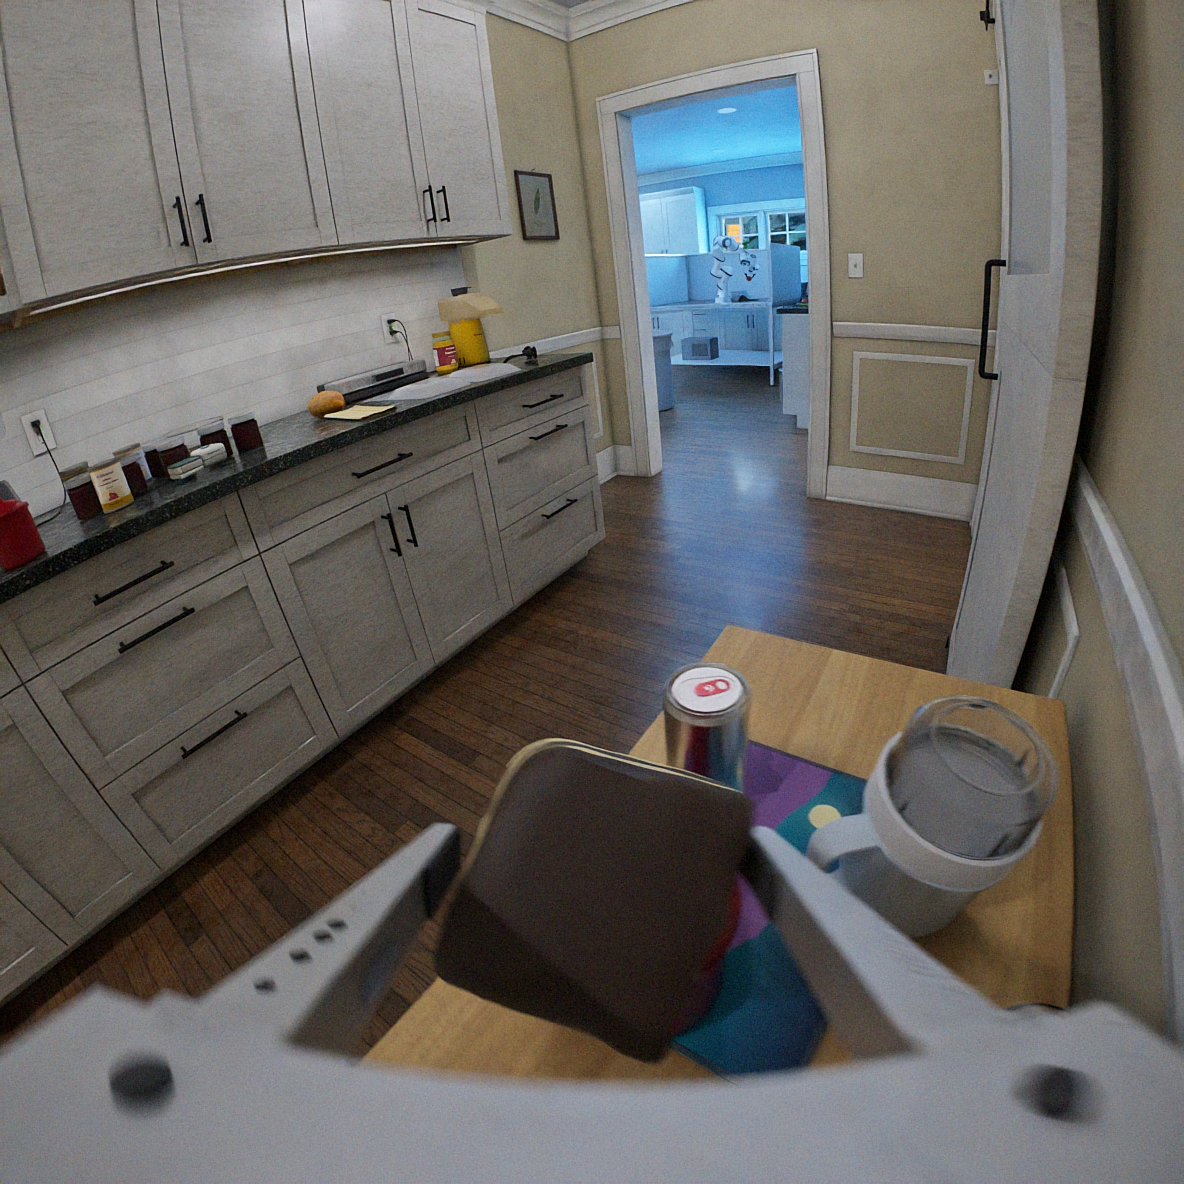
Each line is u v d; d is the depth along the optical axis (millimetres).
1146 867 244
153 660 1056
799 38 1907
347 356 1934
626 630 2053
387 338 2055
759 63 2044
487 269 2413
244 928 1075
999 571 861
